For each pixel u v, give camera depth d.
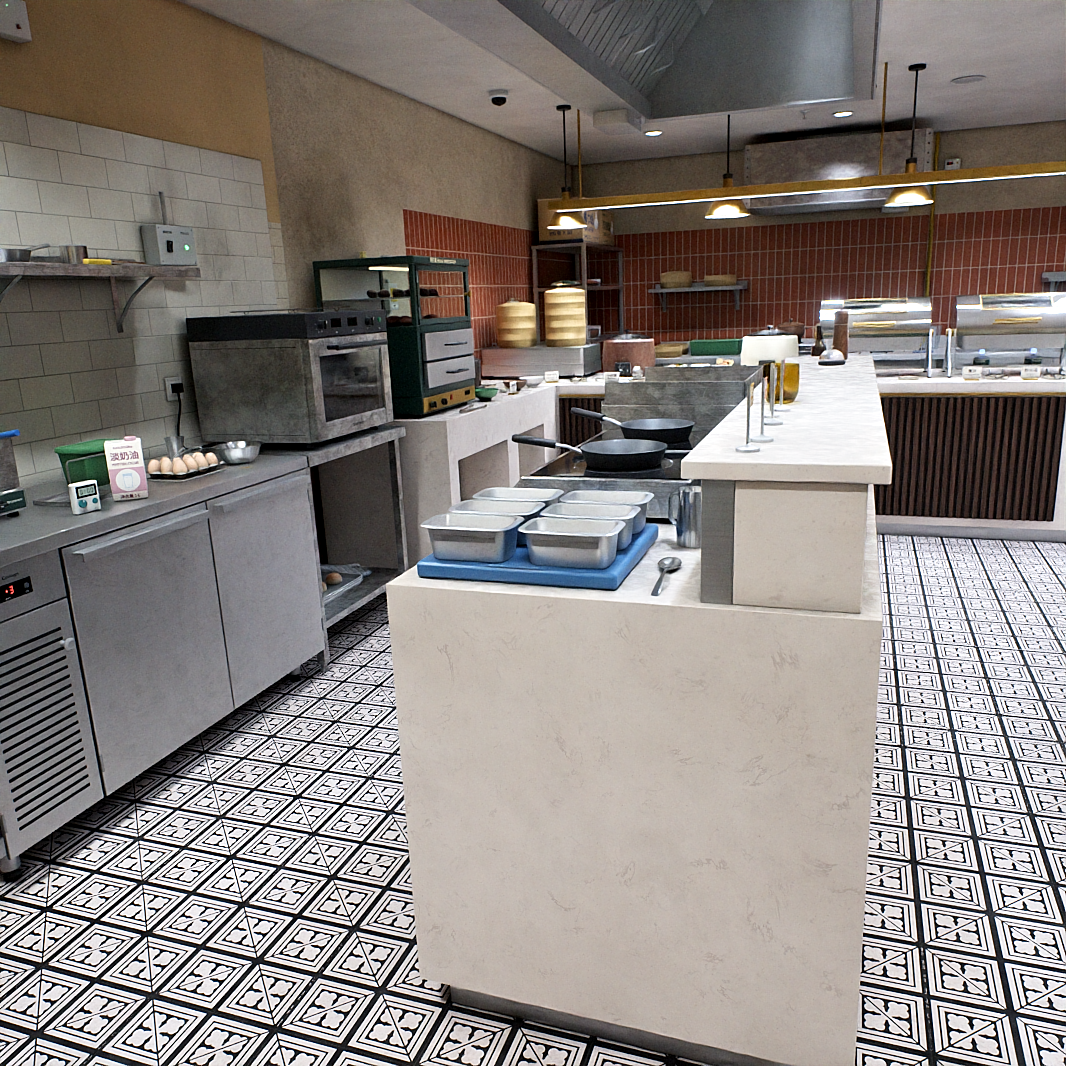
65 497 2.649
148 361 3.296
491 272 6.328
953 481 4.869
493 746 1.591
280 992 1.863
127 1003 1.851
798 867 1.454
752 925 1.510
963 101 5.828
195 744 2.951
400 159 5.013
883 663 3.361
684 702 1.446
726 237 7.659
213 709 2.834
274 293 3.987
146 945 2.019
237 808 2.561
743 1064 1.624
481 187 6.091
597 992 1.654
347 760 2.806
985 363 5.057
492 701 1.567
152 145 3.264
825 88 2.941
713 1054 1.640
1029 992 1.783
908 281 7.285
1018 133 6.783
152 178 3.271
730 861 1.493
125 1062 1.705
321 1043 1.730
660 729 1.473
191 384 3.516
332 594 3.695
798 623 1.351
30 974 1.944
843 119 6.282
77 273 2.640
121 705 2.469
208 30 3.514
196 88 3.467
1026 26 4.158
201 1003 1.843
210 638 2.804
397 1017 1.785
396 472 3.959
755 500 1.345
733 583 1.390
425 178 5.309
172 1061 1.703
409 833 1.705
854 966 1.467
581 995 1.668
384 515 4.278
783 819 1.441
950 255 7.139
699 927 1.545
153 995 1.870
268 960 1.957
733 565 1.383
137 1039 1.758
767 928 1.502
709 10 2.994
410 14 3.621
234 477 2.875
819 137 6.787
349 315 3.509
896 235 7.229
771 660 1.380
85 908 2.154
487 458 4.843
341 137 4.440
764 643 1.377
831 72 2.923
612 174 7.836
